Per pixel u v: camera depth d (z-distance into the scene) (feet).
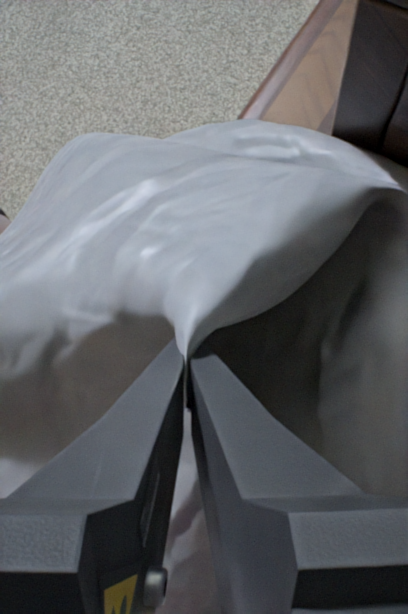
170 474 0.339
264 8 3.687
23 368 0.485
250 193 0.441
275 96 0.782
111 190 0.499
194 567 0.551
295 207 0.435
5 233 0.657
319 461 0.261
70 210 0.526
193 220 0.420
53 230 0.519
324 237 0.439
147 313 0.408
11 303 0.482
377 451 0.528
